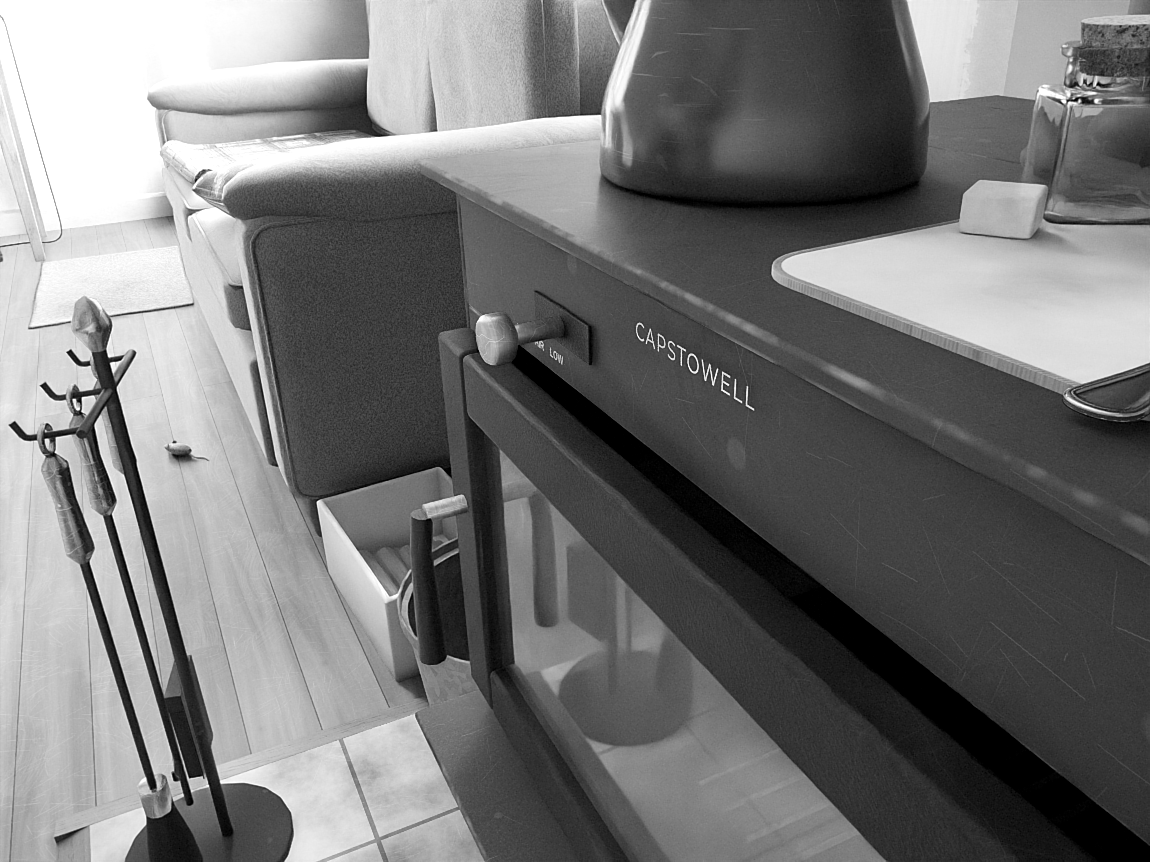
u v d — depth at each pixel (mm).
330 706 1212
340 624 1363
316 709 1208
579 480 481
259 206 1300
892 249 400
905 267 376
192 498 1704
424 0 2104
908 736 306
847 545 342
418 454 1521
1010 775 713
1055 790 699
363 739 1142
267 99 2505
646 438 468
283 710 1208
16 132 3303
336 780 1085
